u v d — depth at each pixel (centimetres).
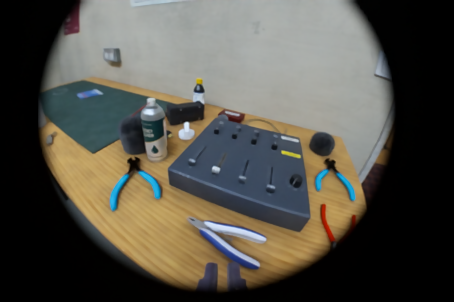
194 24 66.1
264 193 25.3
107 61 101.5
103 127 48.8
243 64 63.5
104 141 42.3
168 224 24.5
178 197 29.5
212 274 11.3
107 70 104.9
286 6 49.5
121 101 69.6
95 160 35.7
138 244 20.8
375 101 47.0
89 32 100.4
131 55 89.1
